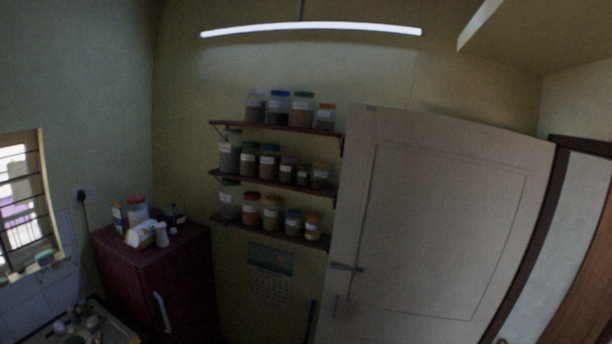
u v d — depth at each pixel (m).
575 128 0.574
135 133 1.401
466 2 0.812
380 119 0.887
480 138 0.796
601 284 1.099
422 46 0.939
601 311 1.002
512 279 0.908
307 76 1.130
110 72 1.103
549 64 0.637
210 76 1.285
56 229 0.949
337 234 1.047
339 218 1.027
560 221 0.886
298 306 1.484
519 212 0.803
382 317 1.094
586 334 1.071
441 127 0.831
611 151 0.394
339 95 1.109
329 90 1.117
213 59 1.254
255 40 1.158
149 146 1.540
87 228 1.124
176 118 1.428
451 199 0.882
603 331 0.915
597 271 1.189
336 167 1.198
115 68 1.127
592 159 0.757
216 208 1.487
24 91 0.644
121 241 1.118
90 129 1.076
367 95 1.071
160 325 1.080
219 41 1.217
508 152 0.773
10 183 0.735
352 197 0.990
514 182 0.790
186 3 1.217
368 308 1.095
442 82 0.953
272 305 1.538
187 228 1.385
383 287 1.052
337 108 1.127
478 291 0.931
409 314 1.046
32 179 0.866
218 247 1.565
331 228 1.283
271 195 1.289
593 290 1.174
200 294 1.418
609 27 0.245
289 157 1.156
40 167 0.870
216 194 1.461
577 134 0.564
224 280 1.630
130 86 1.270
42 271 0.837
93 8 0.840
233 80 1.249
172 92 1.394
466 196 0.862
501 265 0.876
